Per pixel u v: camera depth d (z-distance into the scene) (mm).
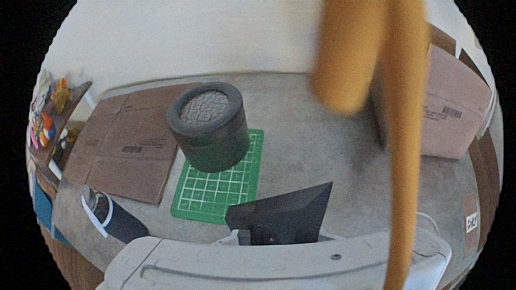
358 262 91
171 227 397
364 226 373
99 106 691
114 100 692
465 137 352
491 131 569
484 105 236
